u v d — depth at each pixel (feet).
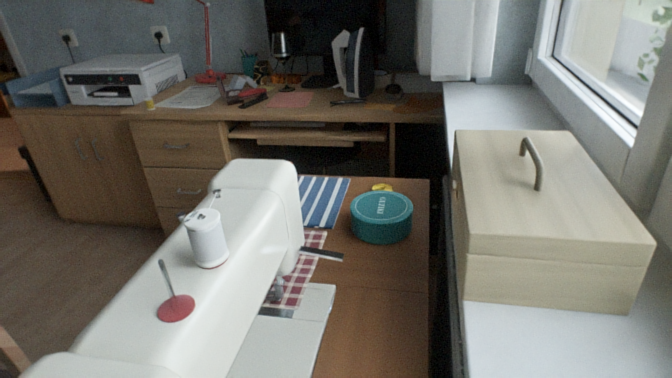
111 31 6.973
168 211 5.909
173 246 1.267
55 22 7.090
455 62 3.738
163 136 5.291
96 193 6.863
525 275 1.473
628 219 1.441
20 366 2.898
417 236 2.456
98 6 6.800
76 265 6.421
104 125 6.151
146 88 5.879
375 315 1.934
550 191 1.635
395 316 1.921
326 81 5.794
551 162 1.853
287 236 1.619
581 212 1.495
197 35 6.718
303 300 2.033
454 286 2.207
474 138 2.140
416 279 2.132
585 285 1.445
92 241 6.975
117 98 6.043
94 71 5.886
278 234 1.514
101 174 6.640
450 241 2.552
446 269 2.432
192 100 5.475
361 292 2.072
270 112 4.874
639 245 1.331
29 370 0.893
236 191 1.553
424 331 1.835
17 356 2.882
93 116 6.110
